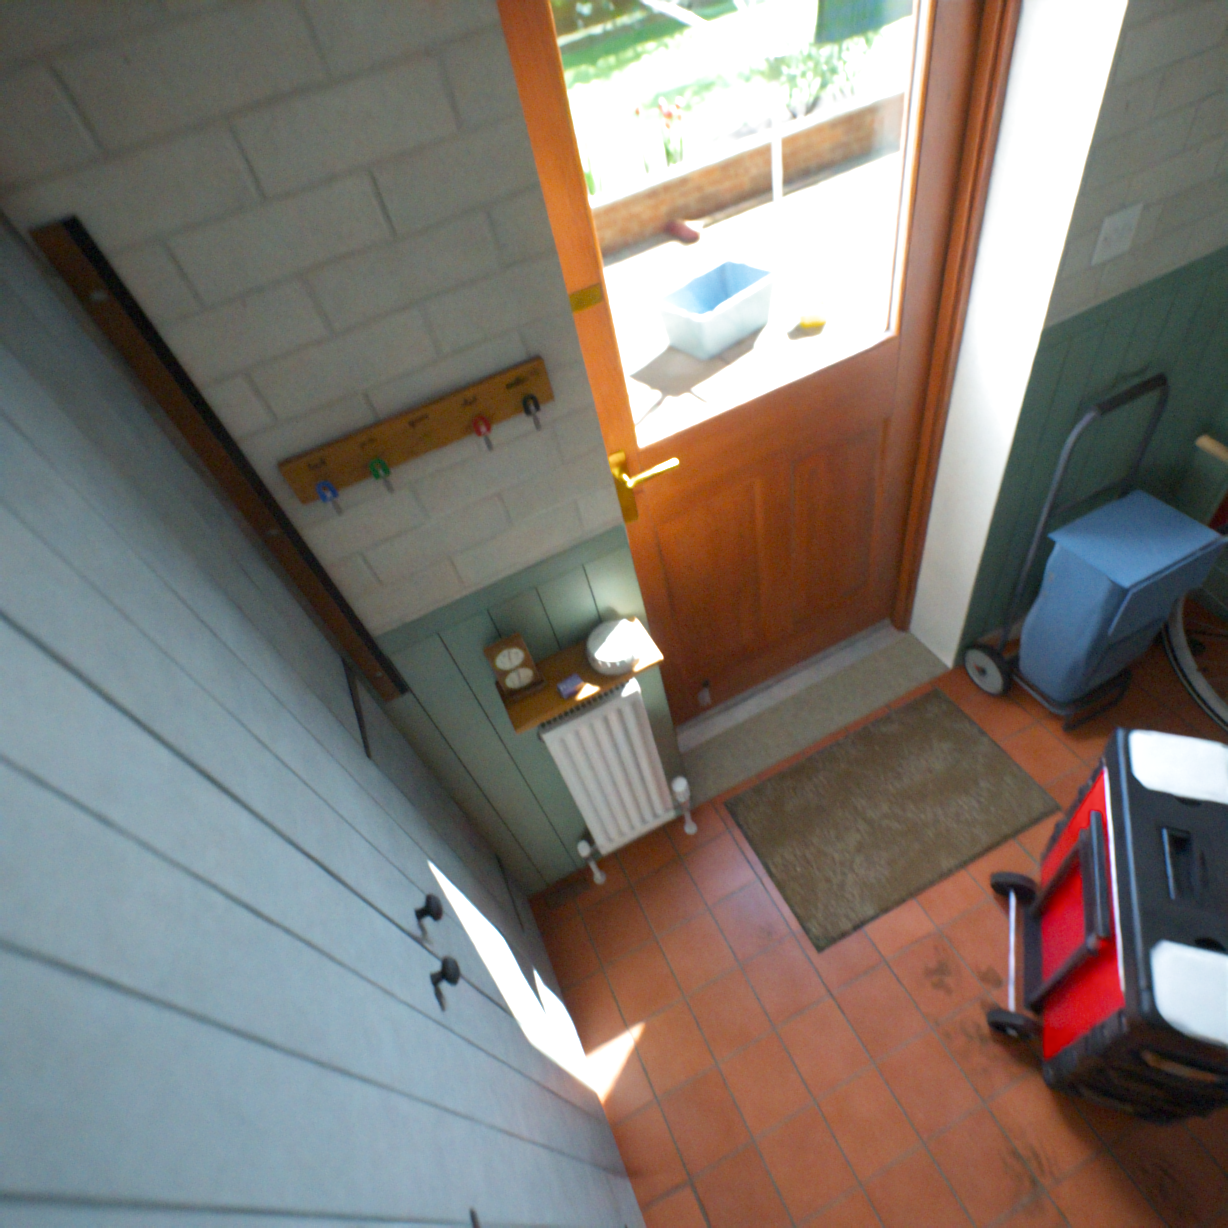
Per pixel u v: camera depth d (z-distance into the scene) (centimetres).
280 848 61.0
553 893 192.4
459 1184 64.6
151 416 81.9
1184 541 155.8
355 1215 46.9
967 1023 157.2
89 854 38.5
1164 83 112.1
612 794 166.7
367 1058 58.7
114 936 37.5
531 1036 118.9
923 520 193.8
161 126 66.8
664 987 174.1
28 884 33.7
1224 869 111.0
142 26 62.2
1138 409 168.9
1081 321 139.8
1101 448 173.1
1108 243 128.5
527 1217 77.6
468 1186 66.3
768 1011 166.3
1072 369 148.5
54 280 70.6
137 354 76.9
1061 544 162.1
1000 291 141.2
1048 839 179.4
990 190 133.3
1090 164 116.1
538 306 92.7
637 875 194.0
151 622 57.4
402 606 114.4
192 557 72.2
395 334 87.4
